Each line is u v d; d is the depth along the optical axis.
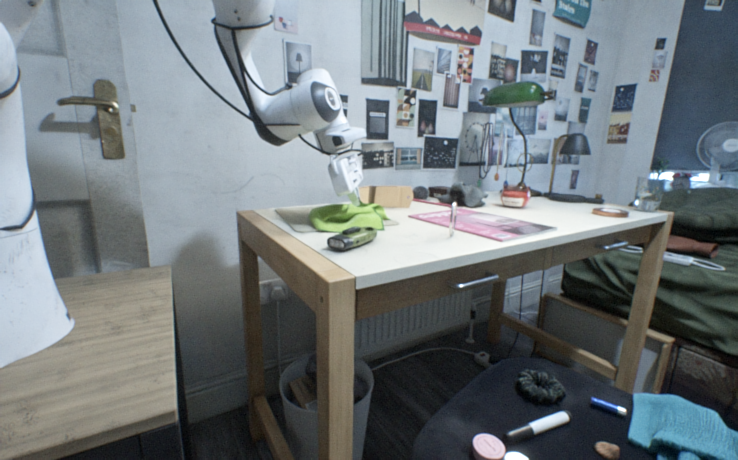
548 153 1.953
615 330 1.368
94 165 0.833
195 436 1.153
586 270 1.464
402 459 1.084
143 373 0.388
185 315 1.134
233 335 1.232
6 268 0.400
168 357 0.418
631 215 1.043
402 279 0.617
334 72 1.223
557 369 0.731
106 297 0.573
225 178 1.111
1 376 0.379
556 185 2.063
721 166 2.158
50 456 0.297
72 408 0.336
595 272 1.435
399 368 1.525
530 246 0.738
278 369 1.333
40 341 0.427
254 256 1.006
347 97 1.263
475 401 0.636
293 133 0.745
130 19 0.911
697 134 2.145
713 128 2.123
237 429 1.185
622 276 1.344
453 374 1.492
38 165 0.782
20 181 0.410
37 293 0.430
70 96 0.748
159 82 0.970
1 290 0.395
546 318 1.610
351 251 0.641
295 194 1.242
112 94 0.819
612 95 2.164
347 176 0.784
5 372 0.385
